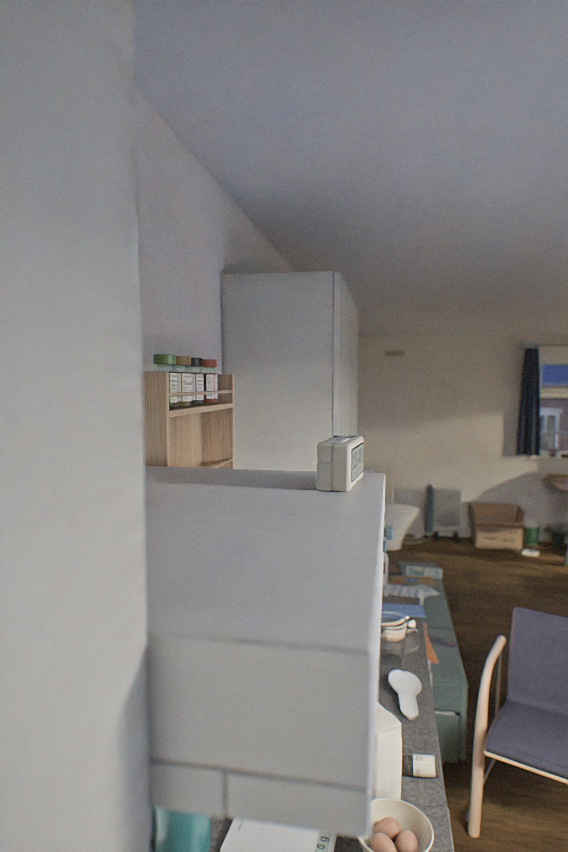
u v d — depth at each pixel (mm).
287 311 1499
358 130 1176
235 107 1077
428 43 873
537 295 3428
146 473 880
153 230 1094
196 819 1034
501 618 4224
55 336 229
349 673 304
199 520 583
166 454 965
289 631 325
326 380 1494
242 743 319
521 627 2458
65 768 241
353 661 303
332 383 1498
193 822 1030
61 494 235
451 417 6382
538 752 2005
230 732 320
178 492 730
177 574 420
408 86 1000
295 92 1021
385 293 3357
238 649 315
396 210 1726
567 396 6254
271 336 1513
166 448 964
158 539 513
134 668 306
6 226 199
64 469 237
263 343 1518
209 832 1069
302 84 994
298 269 2639
